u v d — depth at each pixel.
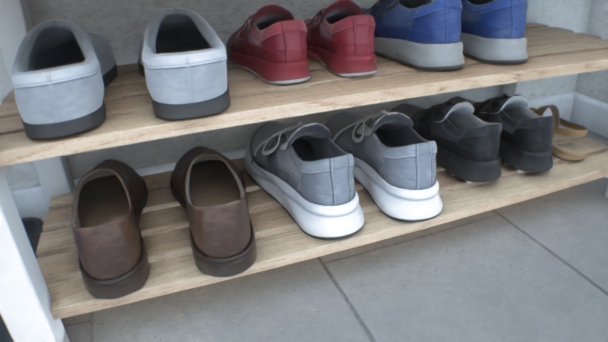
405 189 0.545
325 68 0.556
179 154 0.750
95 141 0.383
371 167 0.611
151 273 0.485
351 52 0.493
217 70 0.396
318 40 0.563
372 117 0.617
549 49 0.616
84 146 0.381
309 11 0.726
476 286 0.553
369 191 0.617
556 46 0.633
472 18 0.560
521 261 0.591
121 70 0.590
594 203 0.708
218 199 0.590
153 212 0.599
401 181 0.545
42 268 0.495
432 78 0.494
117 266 0.432
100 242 0.420
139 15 0.641
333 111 0.817
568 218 0.674
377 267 0.596
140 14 0.641
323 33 0.539
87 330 0.507
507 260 0.594
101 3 0.616
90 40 0.488
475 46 0.559
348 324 0.507
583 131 0.661
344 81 0.507
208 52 0.385
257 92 0.478
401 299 0.540
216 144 0.766
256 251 0.505
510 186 0.624
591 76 0.963
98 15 0.621
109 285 0.434
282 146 0.586
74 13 0.609
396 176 0.549
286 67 0.477
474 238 0.643
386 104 0.850
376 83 0.483
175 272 0.486
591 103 0.965
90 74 0.378
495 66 0.535
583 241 0.620
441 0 0.490
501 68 0.526
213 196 0.602
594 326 0.478
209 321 0.518
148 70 0.395
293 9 0.716
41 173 0.628
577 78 1.000
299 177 0.544
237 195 0.590
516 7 0.515
